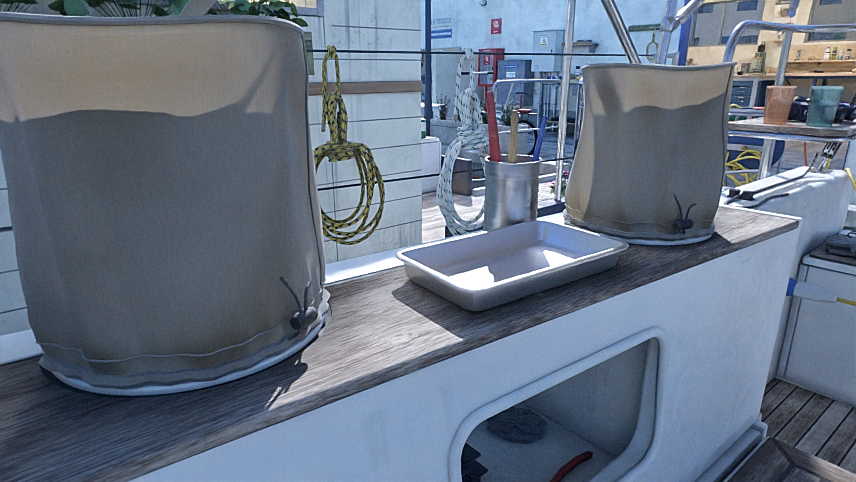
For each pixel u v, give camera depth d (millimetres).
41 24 318
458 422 470
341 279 592
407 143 2573
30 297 392
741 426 887
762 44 10895
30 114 337
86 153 345
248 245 383
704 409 769
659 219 701
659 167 682
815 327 1752
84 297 363
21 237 387
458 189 4647
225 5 1914
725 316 747
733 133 1635
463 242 635
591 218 752
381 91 2400
